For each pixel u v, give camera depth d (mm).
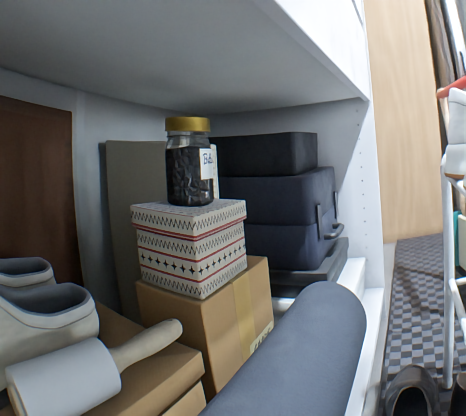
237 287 371
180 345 268
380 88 1563
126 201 517
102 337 233
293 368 262
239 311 359
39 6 197
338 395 257
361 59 747
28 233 309
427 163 1427
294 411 202
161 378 200
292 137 657
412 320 643
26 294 175
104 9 227
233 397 205
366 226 798
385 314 726
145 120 741
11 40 247
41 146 382
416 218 1384
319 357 294
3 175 289
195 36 313
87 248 464
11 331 114
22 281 199
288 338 321
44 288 204
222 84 544
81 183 496
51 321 160
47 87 451
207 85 543
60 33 256
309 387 241
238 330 344
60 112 441
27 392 77
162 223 328
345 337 360
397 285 871
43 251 329
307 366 272
